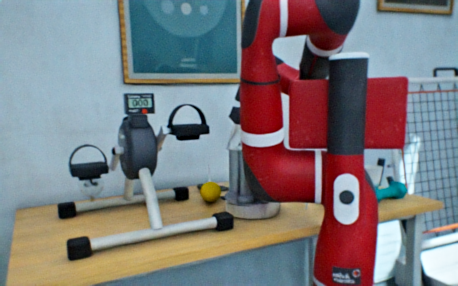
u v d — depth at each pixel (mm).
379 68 1950
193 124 1089
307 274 1922
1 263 1331
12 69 1271
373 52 1919
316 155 956
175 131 1023
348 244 868
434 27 2070
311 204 1279
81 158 1393
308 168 937
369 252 880
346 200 857
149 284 1568
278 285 1853
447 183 2283
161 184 1535
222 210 1233
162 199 1333
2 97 1269
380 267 2136
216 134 1611
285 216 1162
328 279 890
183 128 1028
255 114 893
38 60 1298
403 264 1668
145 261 874
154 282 1577
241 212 1145
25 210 1295
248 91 878
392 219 1263
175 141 1537
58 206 1189
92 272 830
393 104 873
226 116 1620
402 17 1968
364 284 877
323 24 812
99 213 1237
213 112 1592
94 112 1392
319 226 1081
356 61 824
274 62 866
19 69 1279
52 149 1350
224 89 1600
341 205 867
